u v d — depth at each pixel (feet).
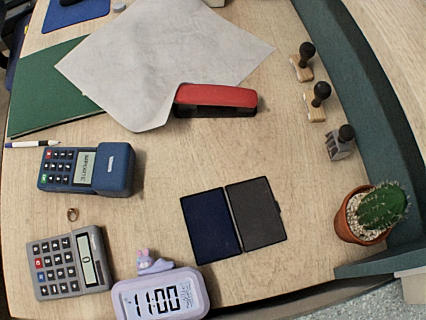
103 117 1.817
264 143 1.731
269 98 1.847
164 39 2.023
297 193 1.615
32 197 1.622
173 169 1.680
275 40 2.035
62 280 1.401
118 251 1.509
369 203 1.189
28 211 1.588
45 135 1.780
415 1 0.759
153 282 1.311
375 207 1.126
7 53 5.393
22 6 3.988
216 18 2.115
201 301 1.276
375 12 0.712
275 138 1.742
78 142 1.755
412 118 0.640
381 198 1.106
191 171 1.674
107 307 1.392
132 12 2.090
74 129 1.790
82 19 2.167
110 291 1.426
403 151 1.263
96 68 1.885
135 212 1.590
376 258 1.093
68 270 1.416
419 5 0.752
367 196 1.244
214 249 1.480
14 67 3.181
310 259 1.476
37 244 1.470
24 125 1.743
